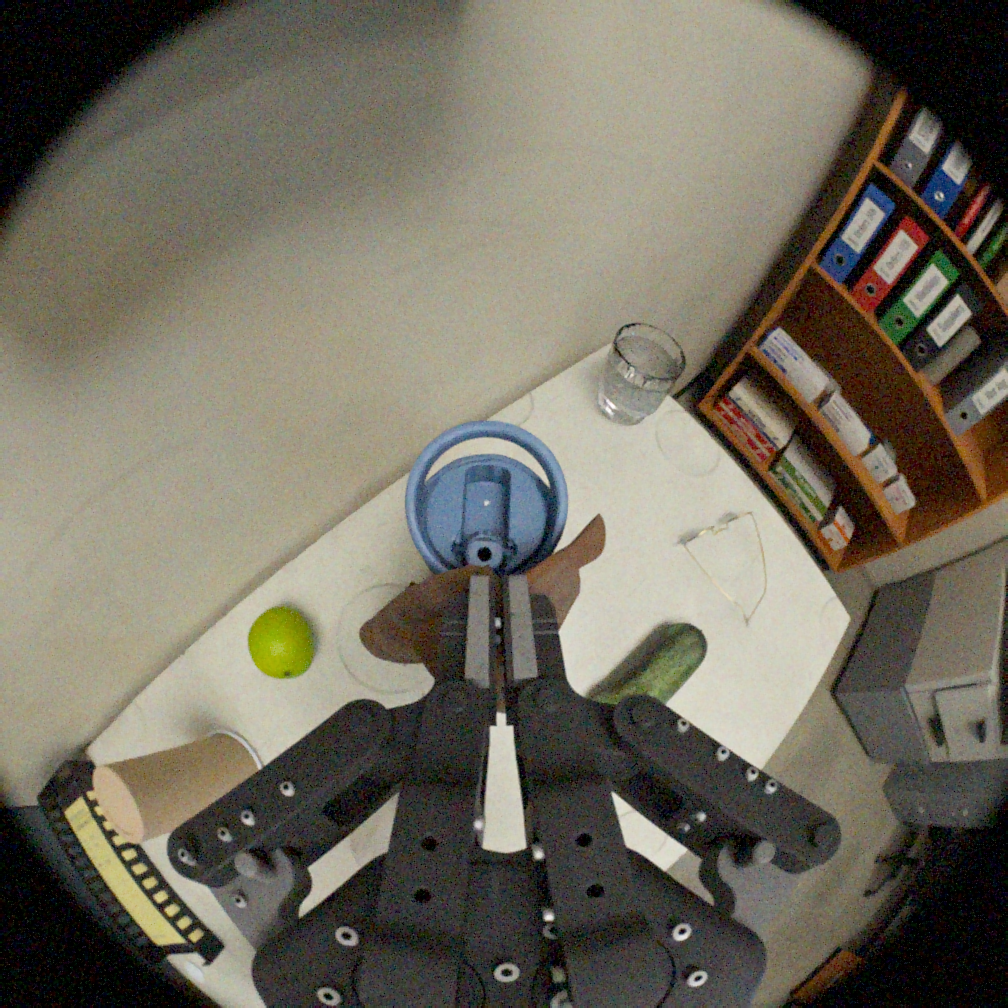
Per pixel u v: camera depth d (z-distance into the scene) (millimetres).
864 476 867
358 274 194
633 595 388
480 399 427
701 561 406
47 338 67
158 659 306
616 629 374
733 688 354
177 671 313
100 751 239
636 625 376
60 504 120
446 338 303
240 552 314
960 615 567
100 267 72
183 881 191
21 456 80
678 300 583
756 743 329
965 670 425
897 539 809
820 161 391
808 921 561
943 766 541
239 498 265
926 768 642
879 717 785
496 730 332
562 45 103
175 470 193
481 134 152
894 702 703
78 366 93
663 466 445
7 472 73
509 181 197
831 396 881
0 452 64
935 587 778
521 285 306
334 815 59
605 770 68
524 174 198
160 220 82
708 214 381
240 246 126
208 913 176
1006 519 454
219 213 103
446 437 181
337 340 226
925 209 241
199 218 98
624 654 365
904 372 708
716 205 370
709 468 450
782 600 394
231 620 344
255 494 277
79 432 113
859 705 875
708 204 358
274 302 169
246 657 332
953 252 301
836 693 979
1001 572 428
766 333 1039
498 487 223
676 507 427
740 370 1344
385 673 344
